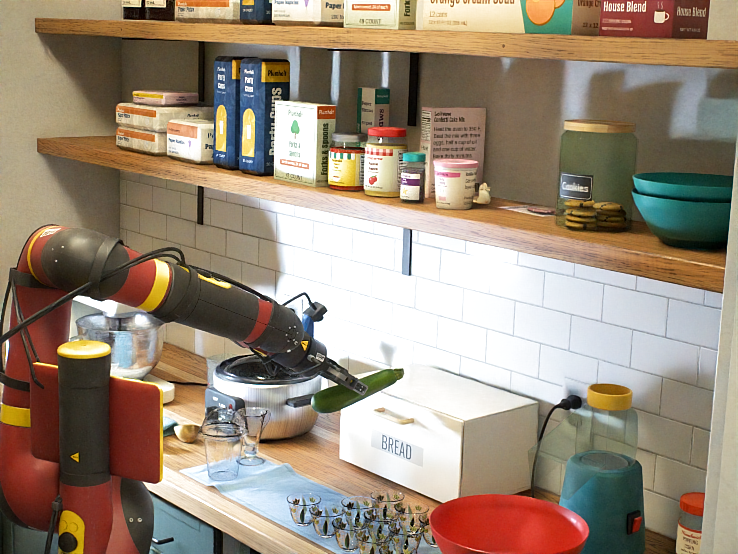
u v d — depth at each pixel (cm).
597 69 241.0
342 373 242.2
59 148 351.9
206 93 343.3
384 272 293.1
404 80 282.6
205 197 347.2
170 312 207.7
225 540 251.0
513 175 260.4
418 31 237.3
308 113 270.3
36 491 207.8
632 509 223.8
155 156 322.7
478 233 230.6
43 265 202.4
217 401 284.2
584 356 249.6
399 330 291.2
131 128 331.9
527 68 254.5
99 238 200.3
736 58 186.3
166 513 268.3
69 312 216.6
